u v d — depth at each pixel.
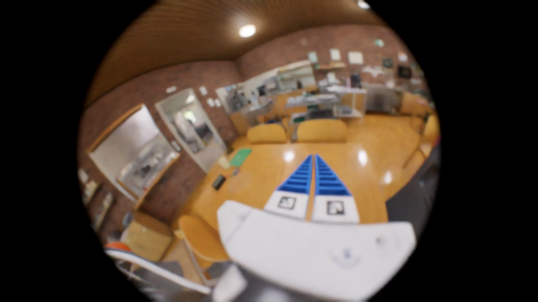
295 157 0.627
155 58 0.546
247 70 2.853
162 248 0.631
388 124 0.963
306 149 0.642
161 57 0.633
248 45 1.807
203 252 0.219
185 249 0.302
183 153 1.688
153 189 1.062
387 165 0.613
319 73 2.009
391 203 0.149
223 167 0.792
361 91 0.990
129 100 0.550
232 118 2.823
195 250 0.208
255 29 1.089
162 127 1.249
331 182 0.069
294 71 2.319
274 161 0.676
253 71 2.821
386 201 0.188
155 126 1.100
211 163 2.579
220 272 0.406
